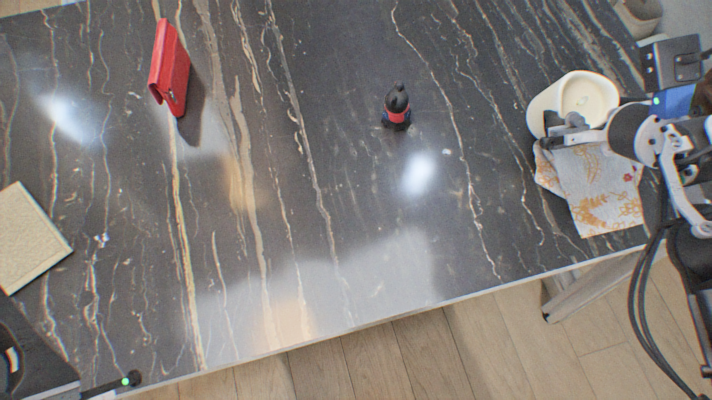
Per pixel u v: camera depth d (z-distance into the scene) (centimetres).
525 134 74.1
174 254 67.3
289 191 71.1
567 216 68.1
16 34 86.2
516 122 75.1
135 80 80.9
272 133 75.6
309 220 69.0
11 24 87.3
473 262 65.6
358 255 66.5
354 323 62.5
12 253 67.0
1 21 87.7
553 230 67.3
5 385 60.5
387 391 128.5
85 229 69.4
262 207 70.1
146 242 68.2
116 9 88.2
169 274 66.1
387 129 75.3
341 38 83.6
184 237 68.4
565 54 80.7
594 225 67.3
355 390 128.8
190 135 75.8
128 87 80.3
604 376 128.6
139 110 78.2
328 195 70.6
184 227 69.1
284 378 130.7
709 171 39.7
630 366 129.5
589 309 136.3
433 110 76.6
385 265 65.8
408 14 85.6
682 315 134.8
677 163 39.4
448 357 131.8
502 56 80.9
